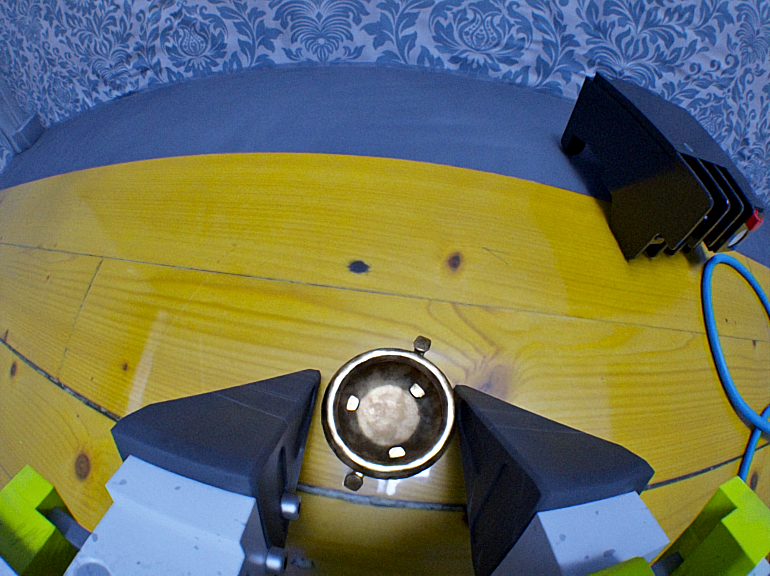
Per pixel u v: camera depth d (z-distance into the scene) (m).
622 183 0.121
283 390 0.072
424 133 0.166
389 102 0.181
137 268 0.123
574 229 0.136
